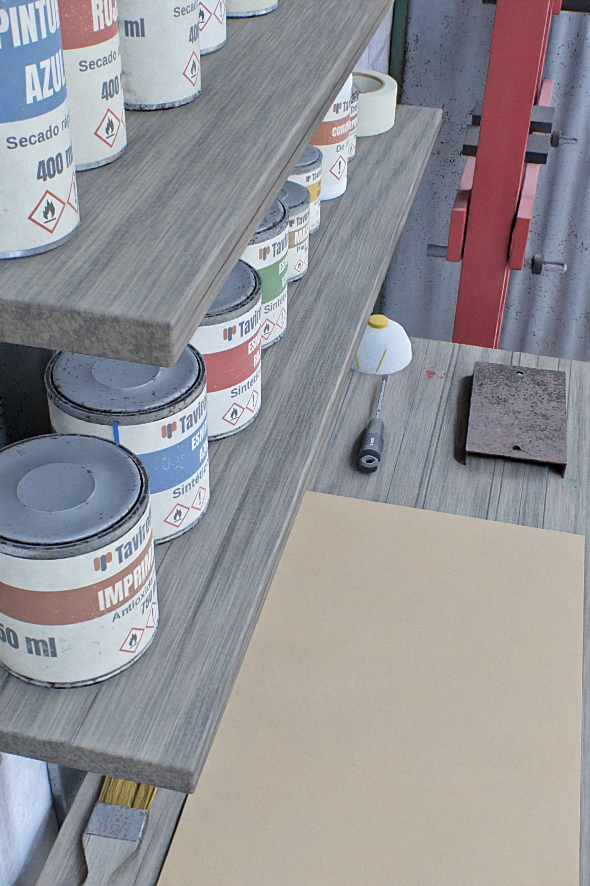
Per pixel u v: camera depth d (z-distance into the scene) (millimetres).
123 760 648
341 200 1258
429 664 1177
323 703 1131
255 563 778
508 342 2799
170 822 1022
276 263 959
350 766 1071
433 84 2465
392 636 1207
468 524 1358
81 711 671
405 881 977
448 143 2538
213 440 889
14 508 642
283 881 973
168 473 757
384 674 1164
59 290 477
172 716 670
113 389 741
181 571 770
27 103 461
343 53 740
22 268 492
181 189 562
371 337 1621
